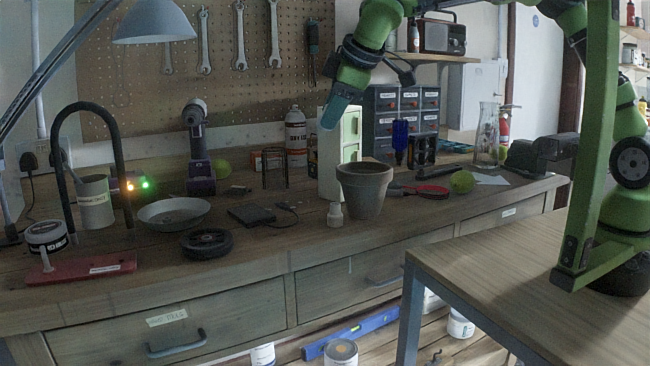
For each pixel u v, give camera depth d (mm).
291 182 1008
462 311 591
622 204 522
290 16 1093
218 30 995
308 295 718
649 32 2555
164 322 576
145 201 833
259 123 1157
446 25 1273
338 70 594
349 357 1120
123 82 899
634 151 499
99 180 737
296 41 1125
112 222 725
